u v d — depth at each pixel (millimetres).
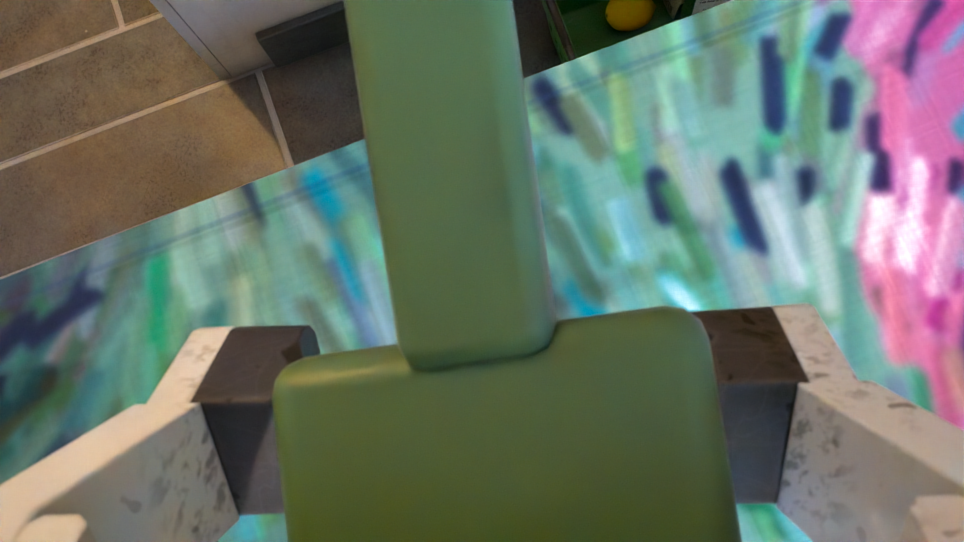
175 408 83
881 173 282
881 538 75
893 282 276
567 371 75
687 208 283
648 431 74
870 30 291
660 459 74
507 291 74
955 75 287
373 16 76
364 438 78
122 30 1262
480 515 75
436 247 75
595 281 280
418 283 75
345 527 77
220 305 284
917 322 273
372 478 77
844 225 280
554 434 75
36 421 280
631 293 279
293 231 287
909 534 63
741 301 277
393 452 77
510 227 74
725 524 73
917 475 69
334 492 77
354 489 77
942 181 281
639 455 74
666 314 76
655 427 74
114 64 1250
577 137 288
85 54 1255
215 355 92
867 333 273
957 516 62
